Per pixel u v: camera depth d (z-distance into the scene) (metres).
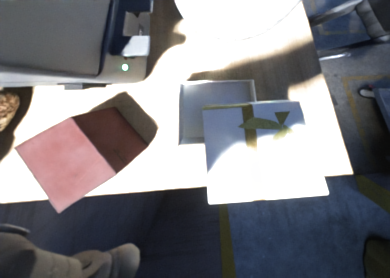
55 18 0.066
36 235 0.260
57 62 0.066
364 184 0.882
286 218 0.874
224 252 0.541
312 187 0.088
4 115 0.135
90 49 0.085
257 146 0.095
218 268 0.496
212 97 0.140
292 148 0.095
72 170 0.096
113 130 0.125
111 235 0.431
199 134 0.131
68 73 0.072
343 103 1.066
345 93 1.086
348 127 1.023
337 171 0.145
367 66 1.149
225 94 0.141
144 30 0.156
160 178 0.139
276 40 0.181
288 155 0.094
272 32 0.184
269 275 0.803
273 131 0.099
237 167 0.091
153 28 0.181
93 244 0.370
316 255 0.832
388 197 0.760
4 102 0.135
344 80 1.113
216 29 0.134
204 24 0.131
